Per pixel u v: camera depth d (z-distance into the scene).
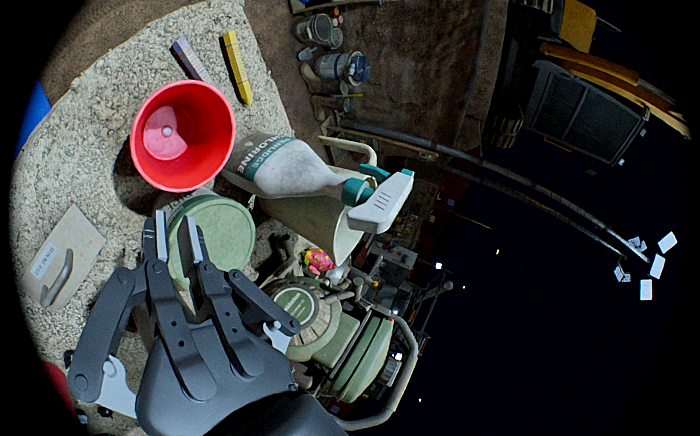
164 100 0.119
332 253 0.300
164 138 0.152
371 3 0.959
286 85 1.249
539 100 1.415
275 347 0.092
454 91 1.395
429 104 1.629
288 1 0.799
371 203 0.188
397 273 3.801
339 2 0.738
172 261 0.133
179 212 0.144
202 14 0.109
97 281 0.097
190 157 0.180
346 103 1.516
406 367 0.372
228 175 0.239
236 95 0.223
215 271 0.091
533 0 0.446
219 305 0.074
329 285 0.493
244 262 0.230
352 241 0.397
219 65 0.175
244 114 0.252
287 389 0.069
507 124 1.509
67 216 0.055
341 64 1.266
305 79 1.357
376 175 0.230
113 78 0.065
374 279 3.399
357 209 0.185
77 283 0.062
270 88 0.270
